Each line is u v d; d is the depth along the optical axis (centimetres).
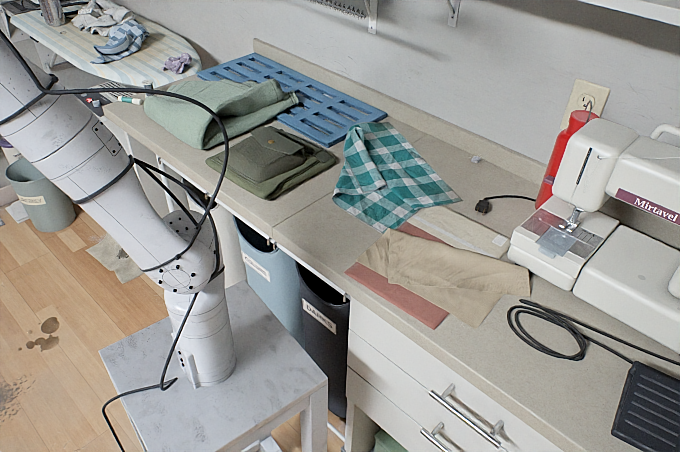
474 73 120.8
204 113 124.5
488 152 126.0
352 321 105.5
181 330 76.1
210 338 83.7
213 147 129.5
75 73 252.1
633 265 89.2
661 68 93.6
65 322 201.7
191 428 85.4
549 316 89.5
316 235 105.4
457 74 124.2
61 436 167.1
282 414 90.2
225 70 160.2
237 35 178.7
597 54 100.1
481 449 94.0
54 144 58.1
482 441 92.6
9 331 197.9
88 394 178.6
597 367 83.0
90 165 60.7
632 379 76.6
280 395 90.3
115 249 232.2
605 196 86.0
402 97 139.5
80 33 189.3
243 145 121.4
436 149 131.2
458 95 126.7
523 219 110.9
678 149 81.5
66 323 201.4
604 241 95.0
